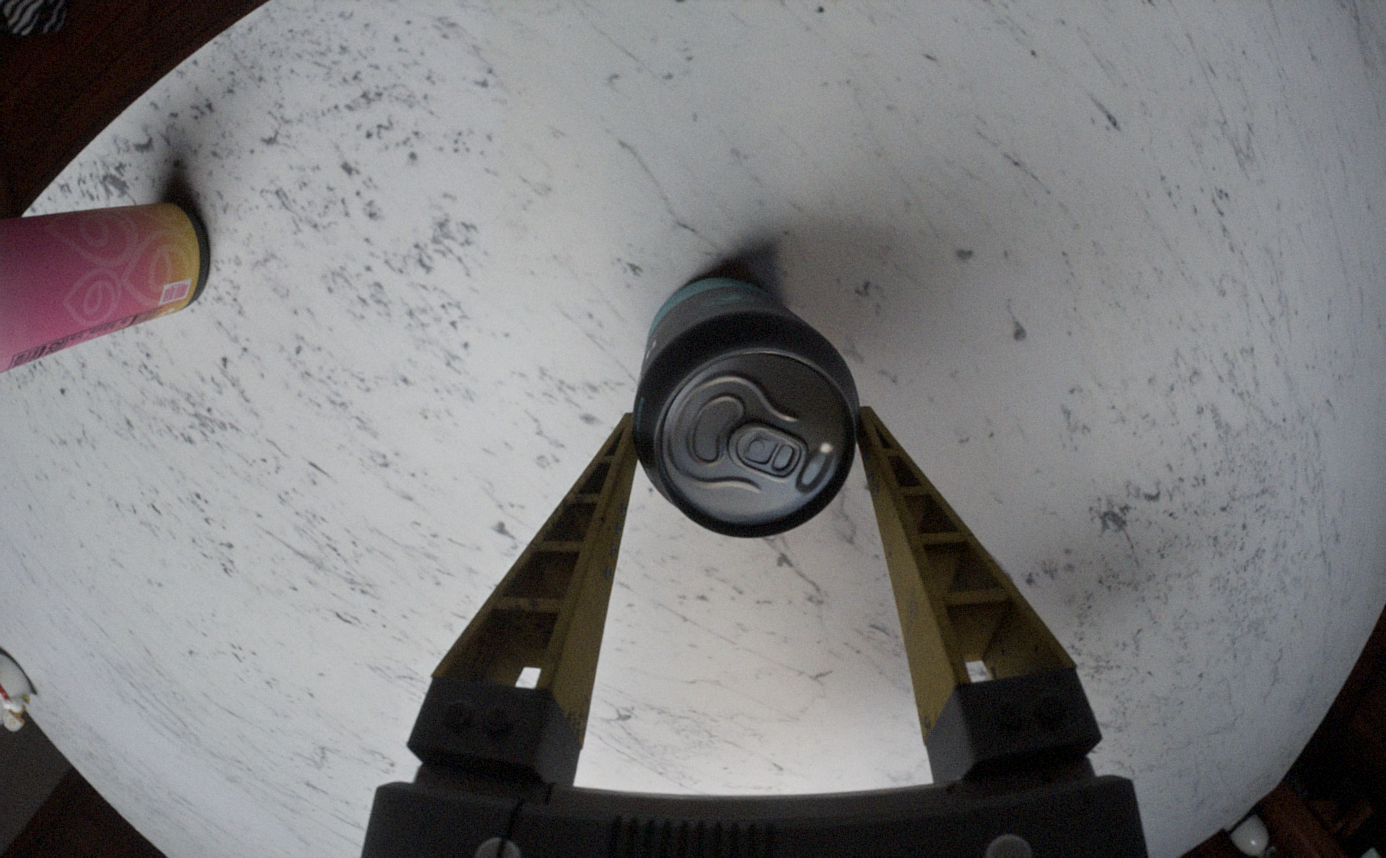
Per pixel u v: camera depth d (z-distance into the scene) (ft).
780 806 0.202
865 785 1.109
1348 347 0.807
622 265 0.677
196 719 0.958
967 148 0.645
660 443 0.413
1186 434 0.836
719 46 0.586
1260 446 0.871
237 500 0.749
